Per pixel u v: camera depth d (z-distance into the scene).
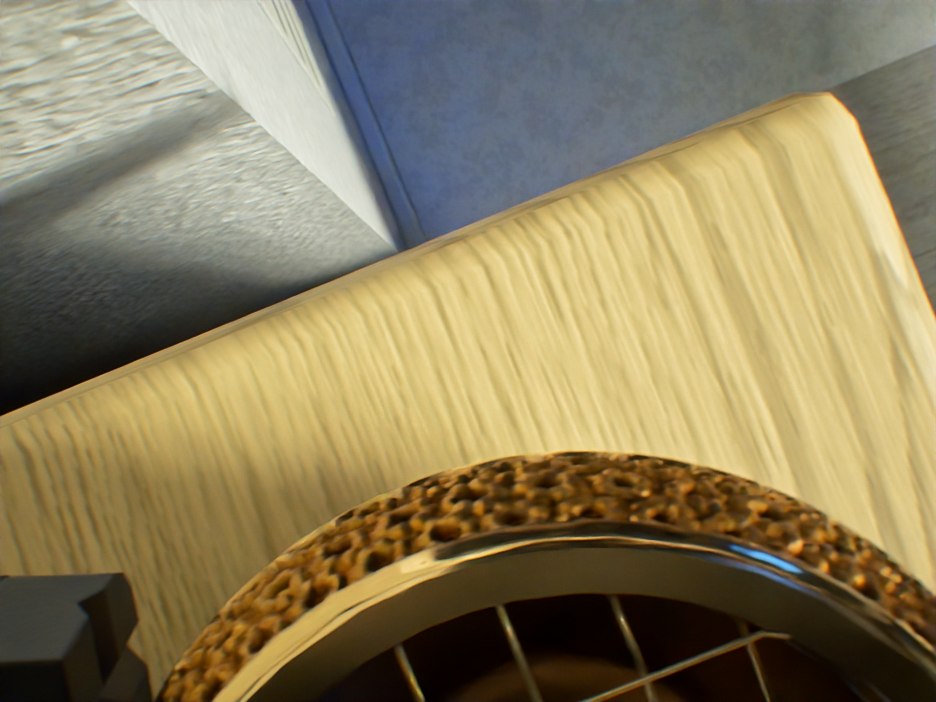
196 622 0.161
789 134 0.160
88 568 0.160
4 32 0.137
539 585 0.105
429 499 0.113
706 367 0.160
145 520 0.160
